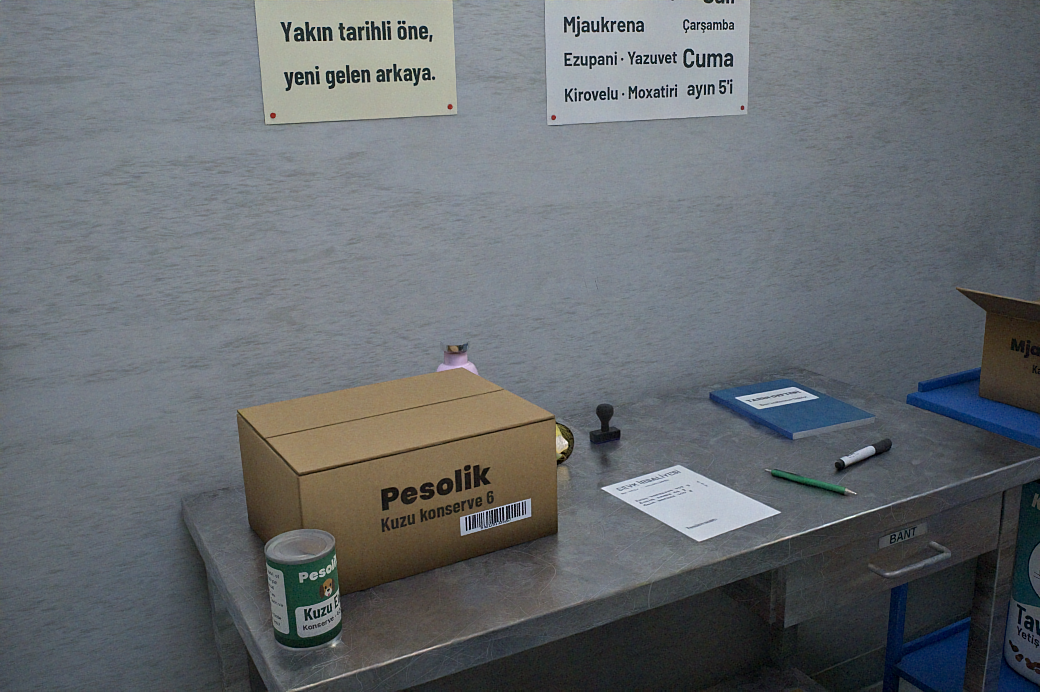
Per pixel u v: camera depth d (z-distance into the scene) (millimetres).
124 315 1378
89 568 1430
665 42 1698
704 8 1720
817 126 1902
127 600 1467
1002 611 1604
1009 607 2085
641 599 1180
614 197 1719
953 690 2008
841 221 1986
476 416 1267
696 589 1219
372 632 1087
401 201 1536
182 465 1463
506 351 1683
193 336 1430
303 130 1440
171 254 1390
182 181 1376
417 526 1197
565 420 1729
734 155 1822
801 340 2005
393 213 1534
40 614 1411
